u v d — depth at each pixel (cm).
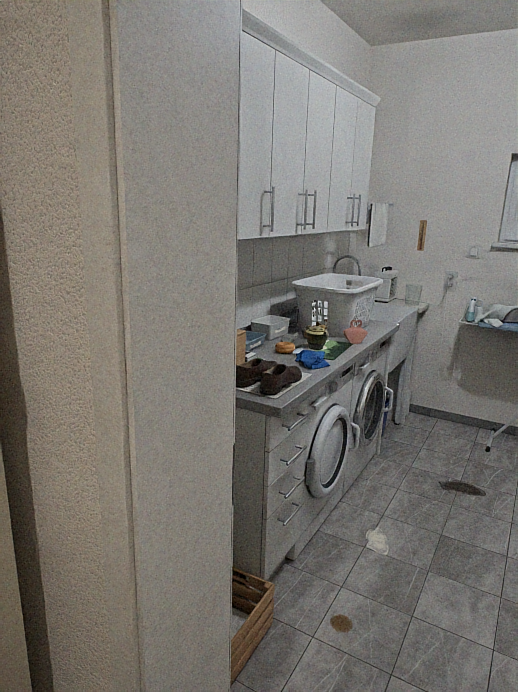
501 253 342.2
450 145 342.9
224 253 92.0
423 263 369.5
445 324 371.4
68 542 94.9
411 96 348.2
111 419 78.3
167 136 74.0
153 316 77.8
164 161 74.3
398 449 337.6
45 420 89.7
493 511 271.6
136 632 89.5
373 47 353.3
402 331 323.2
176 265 80.7
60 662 106.8
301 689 168.4
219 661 118.1
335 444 243.6
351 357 232.5
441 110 340.8
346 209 268.5
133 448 79.5
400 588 214.5
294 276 305.3
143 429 80.2
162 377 82.2
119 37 63.5
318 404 211.7
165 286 79.1
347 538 245.6
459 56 328.5
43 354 85.7
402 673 175.4
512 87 317.8
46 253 79.4
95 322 75.1
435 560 232.3
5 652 95.3
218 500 105.1
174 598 96.5
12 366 91.1
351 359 231.8
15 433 95.5
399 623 196.5
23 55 72.2
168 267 79.0
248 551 195.2
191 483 95.0
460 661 180.8
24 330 86.8
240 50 88.1
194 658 107.3
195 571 101.7
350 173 265.0
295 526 215.0
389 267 375.8
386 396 352.2
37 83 72.1
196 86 77.8
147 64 68.3
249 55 168.1
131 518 83.1
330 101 229.1
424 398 392.1
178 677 102.7
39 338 85.2
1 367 92.9
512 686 172.0
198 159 81.1
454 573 224.4
